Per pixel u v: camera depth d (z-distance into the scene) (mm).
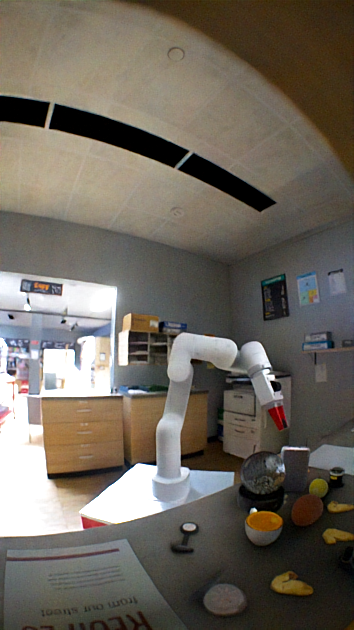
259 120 1320
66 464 2019
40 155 1540
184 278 3576
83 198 2269
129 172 1948
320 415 2569
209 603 174
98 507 601
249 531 304
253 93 1078
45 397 1997
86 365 10706
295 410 2879
